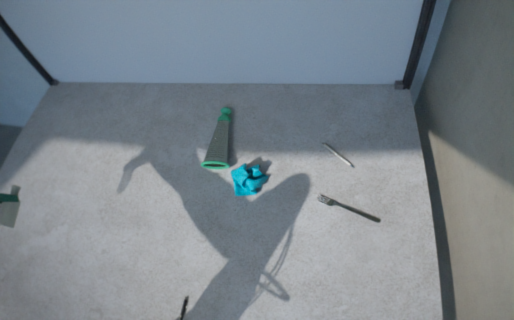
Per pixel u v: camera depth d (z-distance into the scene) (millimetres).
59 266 652
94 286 627
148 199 842
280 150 965
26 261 640
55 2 855
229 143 989
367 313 607
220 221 799
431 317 581
